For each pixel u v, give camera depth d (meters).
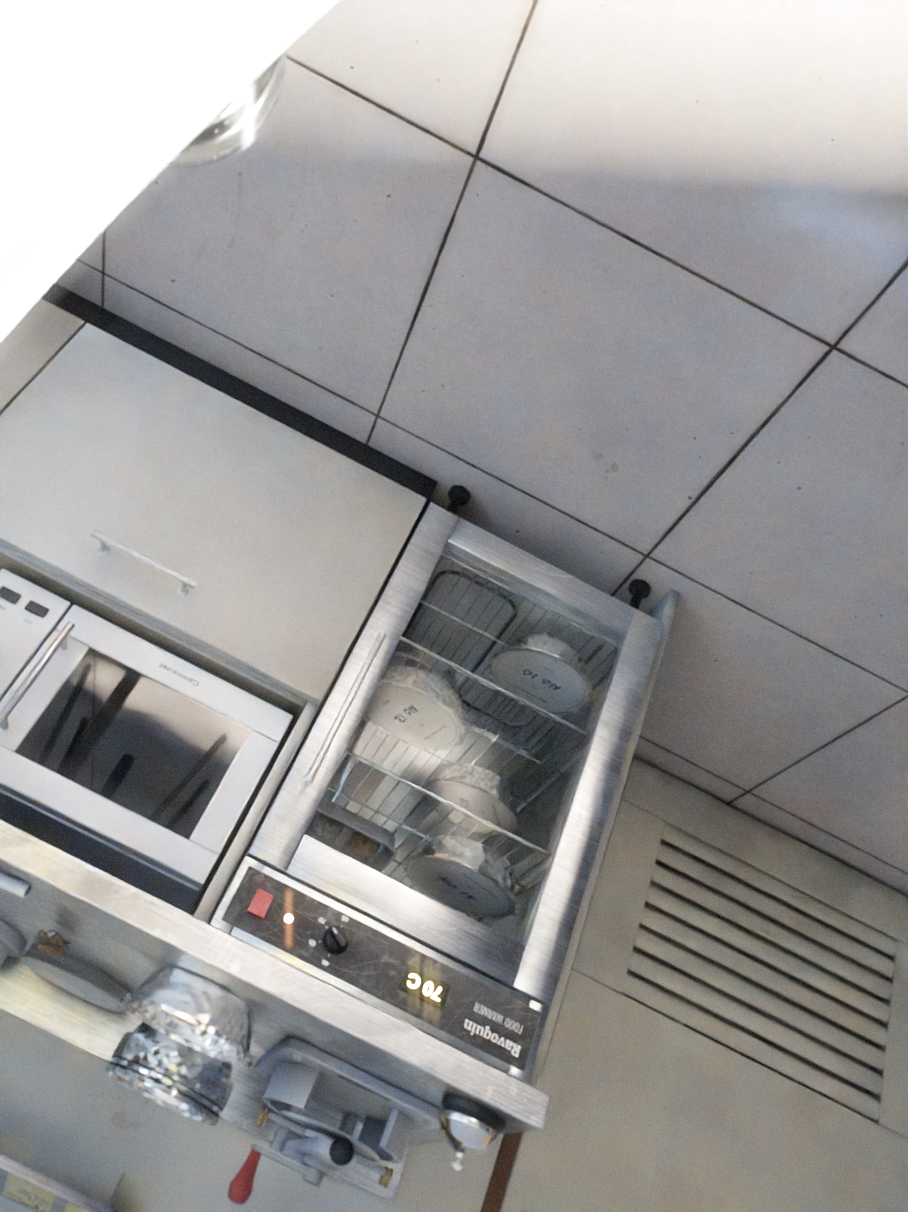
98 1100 1.588
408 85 1.235
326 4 0.087
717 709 1.973
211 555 1.482
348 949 1.258
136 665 1.414
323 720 1.403
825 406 1.361
